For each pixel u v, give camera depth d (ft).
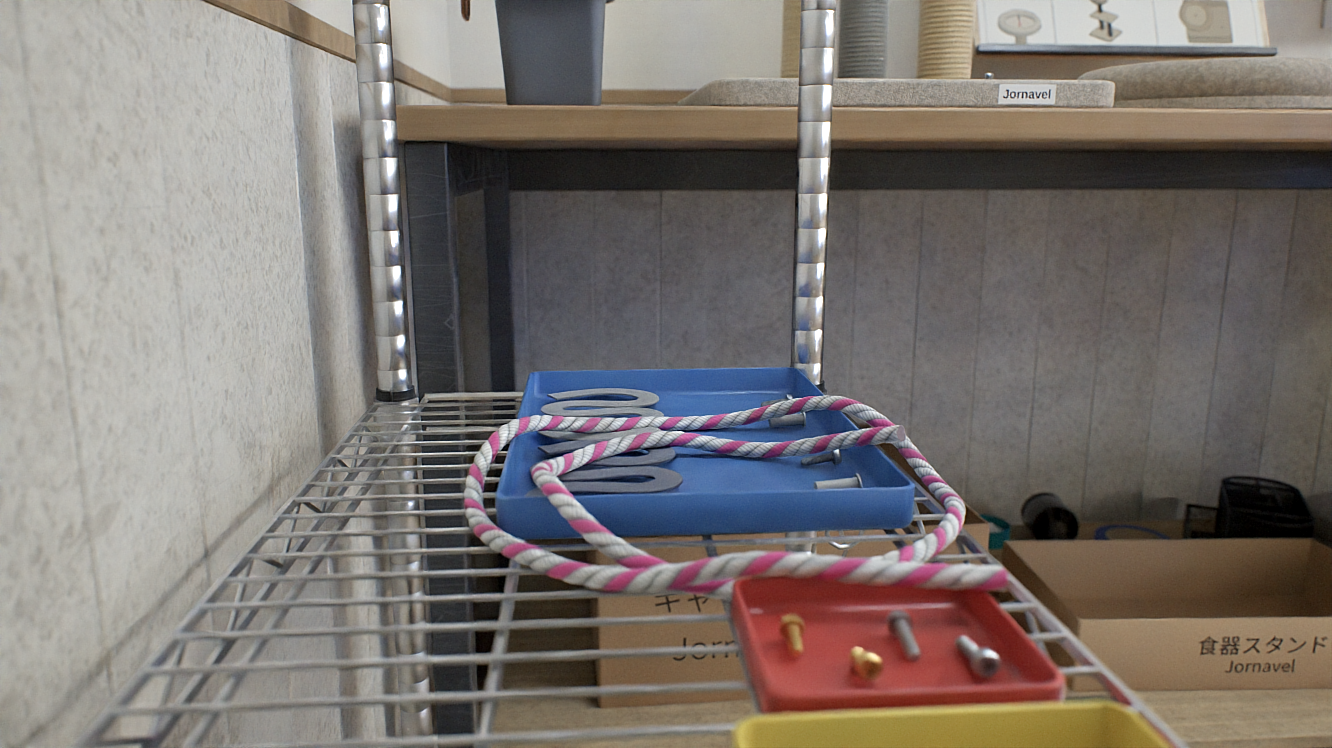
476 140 2.532
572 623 1.198
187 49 1.583
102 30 1.306
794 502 1.462
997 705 0.885
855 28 4.337
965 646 1.083
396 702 1.028
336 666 1.100
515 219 4.808
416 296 2.686
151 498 1.429
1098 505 5.400
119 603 1.328
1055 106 2.669
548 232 4.835
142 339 1.408
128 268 1.369
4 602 1.069
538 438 1.956
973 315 5.101
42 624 1.142
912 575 1.160
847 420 1.858
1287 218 5.119
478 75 4.652
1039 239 5.039
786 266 4.966
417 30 3.788
